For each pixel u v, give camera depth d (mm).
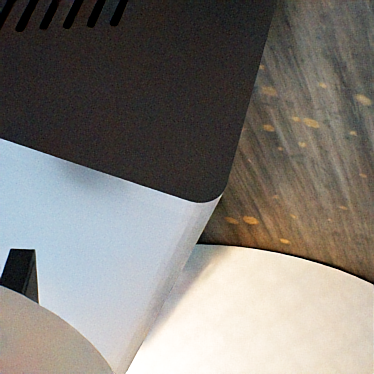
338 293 247
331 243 241
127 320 187
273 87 187
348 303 247
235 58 148
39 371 95
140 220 143
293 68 180
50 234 158
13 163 137
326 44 170
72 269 170
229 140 140
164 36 148
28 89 137
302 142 202
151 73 143
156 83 142
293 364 233
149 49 146
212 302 246
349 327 243
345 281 250
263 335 238
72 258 165
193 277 254
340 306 245
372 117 187
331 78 179
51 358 99
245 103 144
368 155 199
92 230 151
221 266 252
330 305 245
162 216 140
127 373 245
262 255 252
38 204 148
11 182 144
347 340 241
